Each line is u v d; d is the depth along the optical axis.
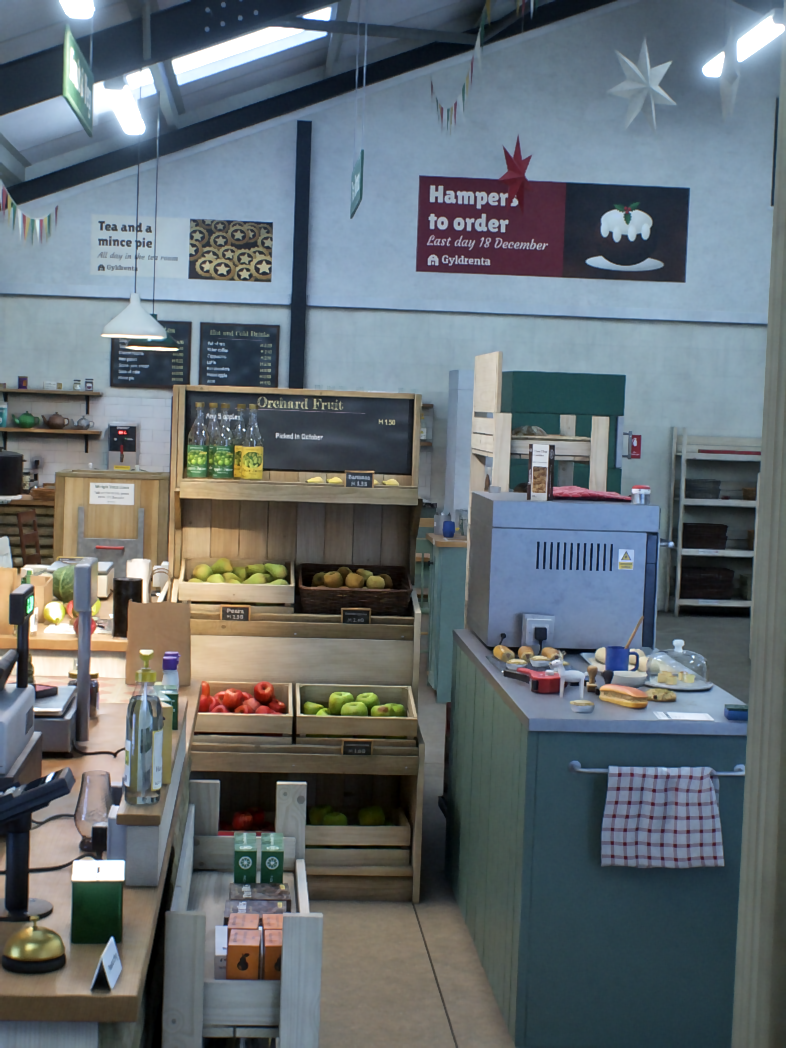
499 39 14.675
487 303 14.861
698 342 15.065
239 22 10.323
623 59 8.192
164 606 4.627
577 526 5.773
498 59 14.773
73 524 8.475
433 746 8.767
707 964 4.694
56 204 14.595
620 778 4.571
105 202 14.622
